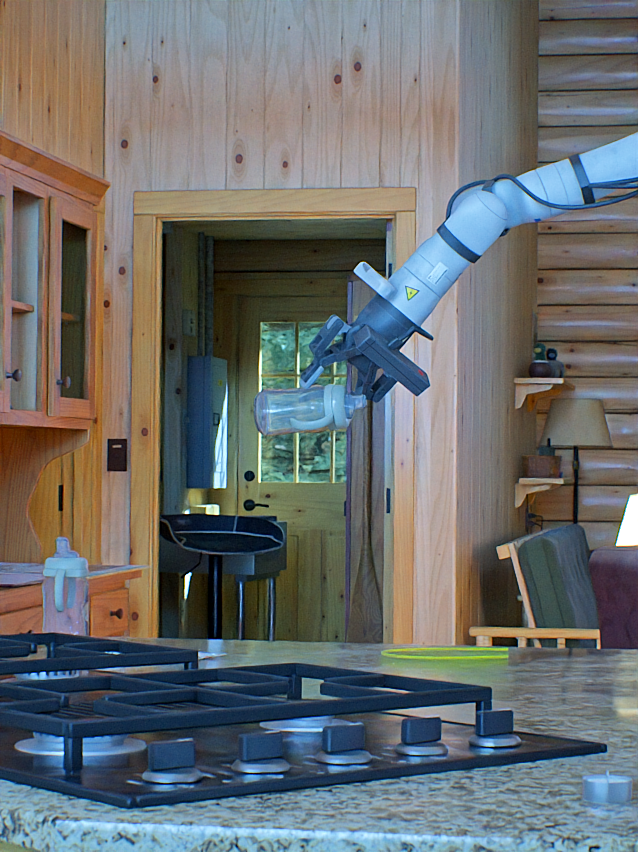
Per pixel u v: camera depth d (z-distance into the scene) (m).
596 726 2.110
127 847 1.531
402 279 2.862
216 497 10.776
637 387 10.424
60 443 6.131
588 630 7.177
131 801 1.579
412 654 2.897
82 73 7.091
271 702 1.865
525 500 9.884
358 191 7.166
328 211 7.185
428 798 1.647
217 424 10.353
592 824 1.532
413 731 1.837
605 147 2.860
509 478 9.056
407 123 7.158
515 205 2.888
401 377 2.833
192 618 10.472
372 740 1.930
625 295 10.446
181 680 2.116
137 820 1.535
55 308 5.726
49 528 7.201
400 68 7.168
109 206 7.342
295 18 7.235
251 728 2.010
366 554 8.183
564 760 1.865
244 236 10.612
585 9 10.506
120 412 7.322
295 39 7.233
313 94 7.219
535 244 10.390
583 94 10.507
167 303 10.221
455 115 7.129
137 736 1.943
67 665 2.243
